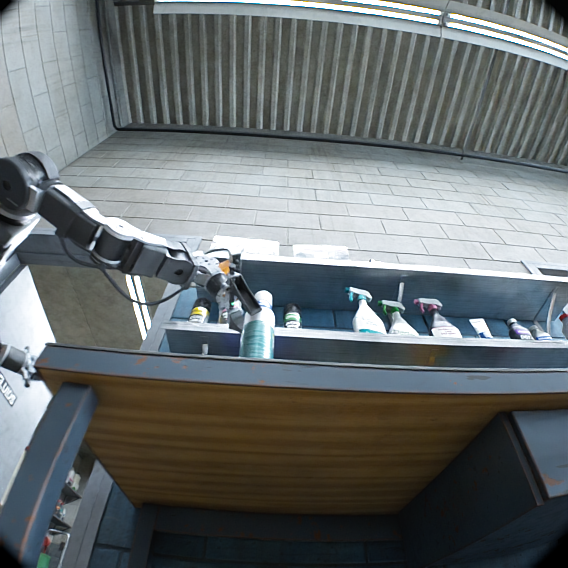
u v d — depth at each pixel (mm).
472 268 1802
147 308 2930
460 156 3328
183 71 3387
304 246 1511
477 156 3315
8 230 609
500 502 435
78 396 428
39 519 317
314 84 3443
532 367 1102
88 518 767
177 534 775
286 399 456
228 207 2167
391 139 3762
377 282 1361
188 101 3548
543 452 411
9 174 555
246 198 2290
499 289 1371
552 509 430
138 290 2757
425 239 2015
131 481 685
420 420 489
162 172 2565
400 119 3652
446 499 581
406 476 631
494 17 2449
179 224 1957
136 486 704
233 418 492
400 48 3202
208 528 744
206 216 2054
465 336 1390
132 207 2089
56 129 2406
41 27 2000
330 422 494
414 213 2288
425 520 645
